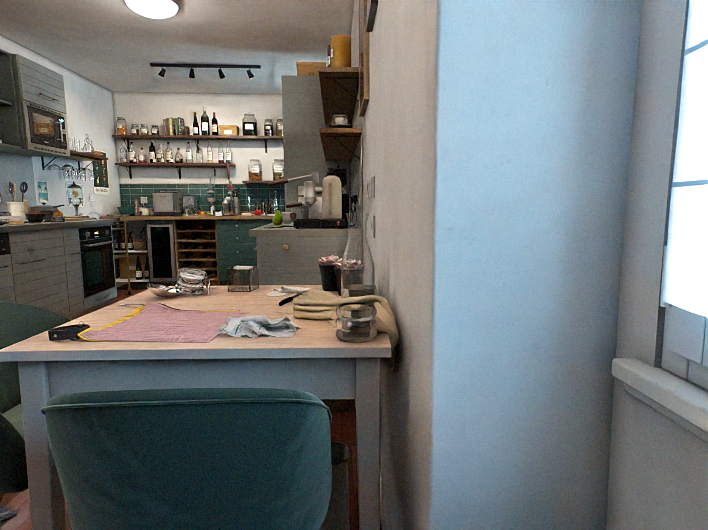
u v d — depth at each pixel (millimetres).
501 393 770
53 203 4737
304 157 4172
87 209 5368
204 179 6198
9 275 3128
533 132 717
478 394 768
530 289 749
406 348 1024
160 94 6039
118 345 969
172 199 5814
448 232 731
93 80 5467
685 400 574
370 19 1712
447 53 697
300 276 2594
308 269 2591
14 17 3676
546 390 772
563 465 791
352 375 985
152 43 4210
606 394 778
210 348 943
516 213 732
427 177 771
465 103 707
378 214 1647
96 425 712
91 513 778
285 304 1351
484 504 794
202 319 1167
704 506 595
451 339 754
